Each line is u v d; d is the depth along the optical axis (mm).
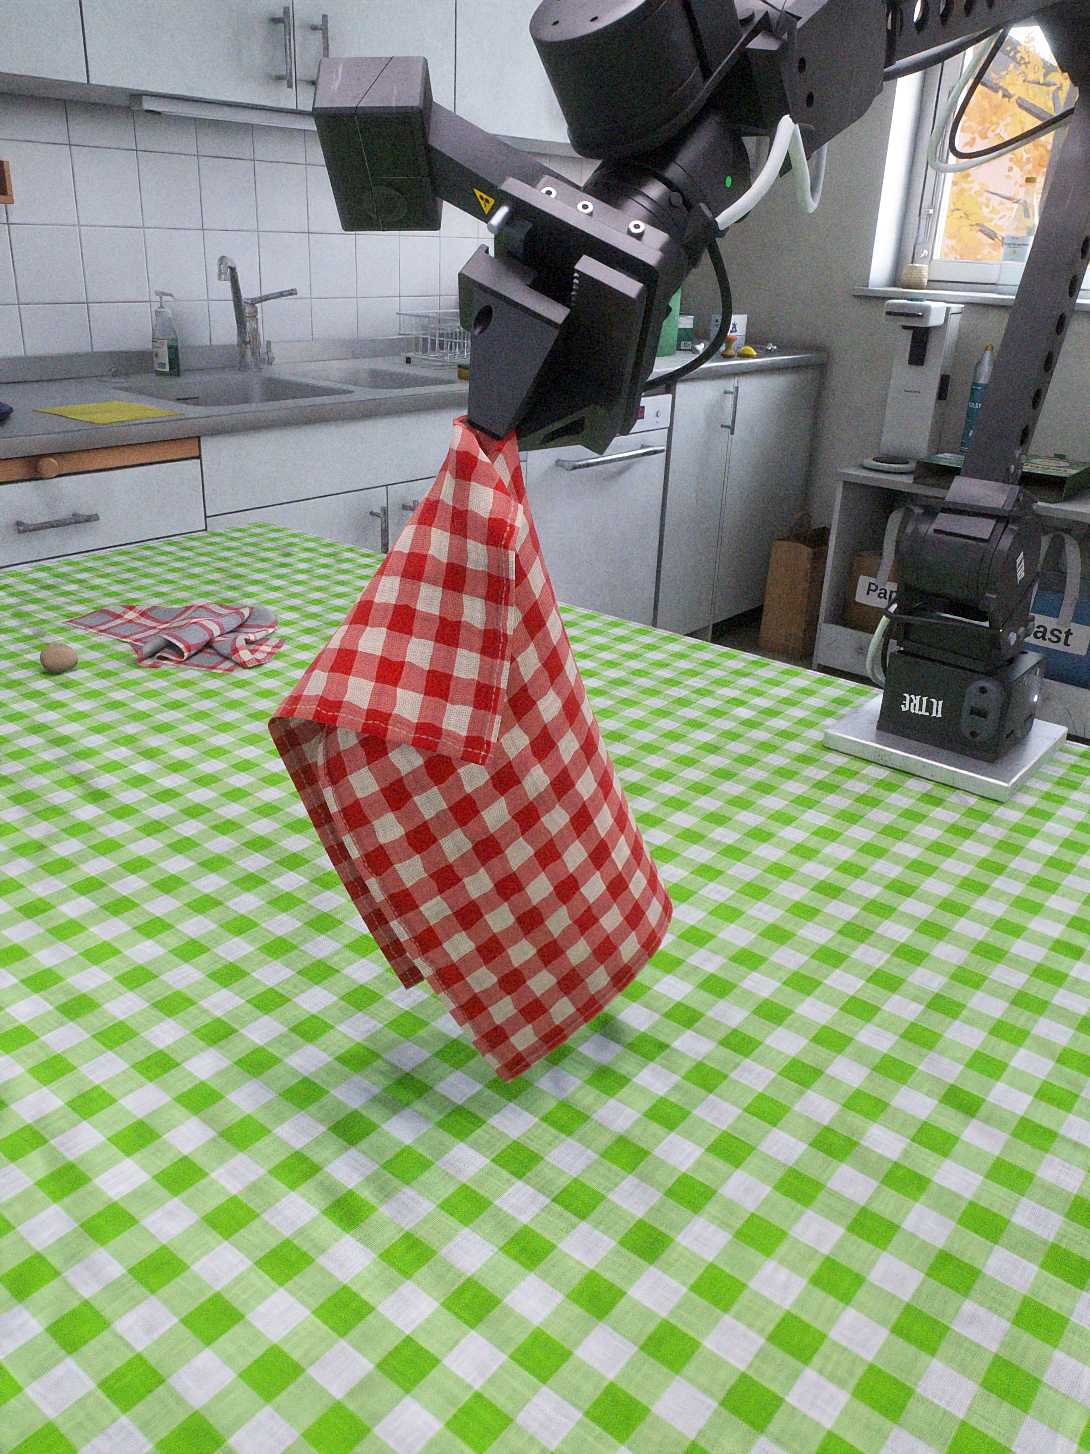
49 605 1202
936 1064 582
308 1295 443
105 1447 386
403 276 3069
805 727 978
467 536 435
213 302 2667
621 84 432
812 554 3547
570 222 419
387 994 618
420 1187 495
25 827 770
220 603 1178
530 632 458
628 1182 502
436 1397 406
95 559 1368
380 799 465
